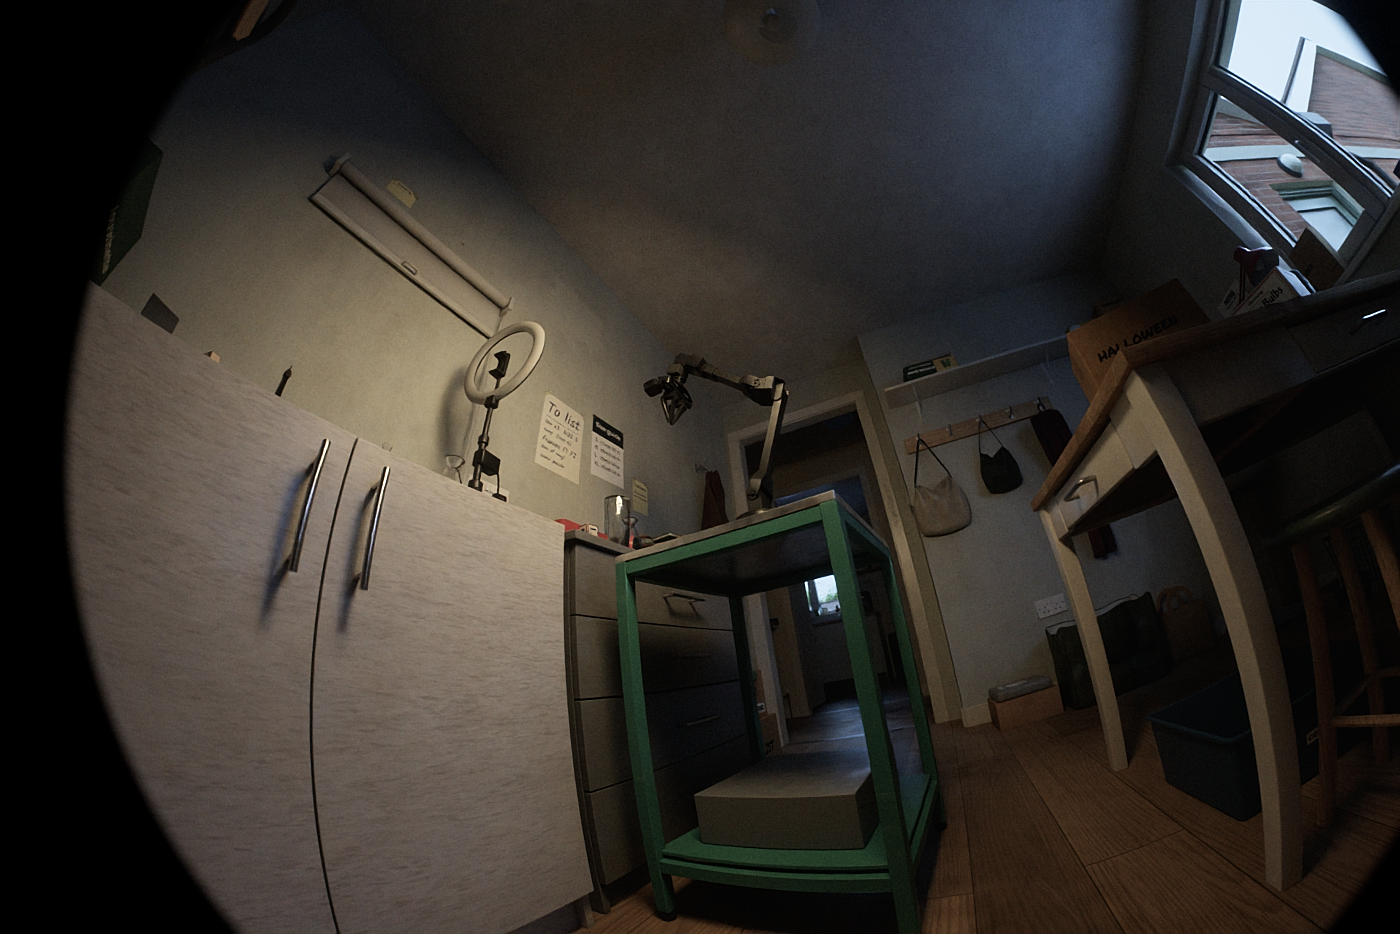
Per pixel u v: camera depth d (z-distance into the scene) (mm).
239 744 160
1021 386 2129
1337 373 323
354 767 272
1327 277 659
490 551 601
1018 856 513
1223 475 785
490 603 568
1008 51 1078
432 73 820
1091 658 806
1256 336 381
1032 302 2287
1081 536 1746
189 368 185
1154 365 429
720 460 2798
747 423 2983
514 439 1180
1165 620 1346
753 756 963
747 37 845
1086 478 661
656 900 507
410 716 373
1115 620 1353
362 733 302
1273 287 445
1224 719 522
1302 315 345
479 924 288
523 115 1105
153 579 126
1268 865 167
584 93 1105
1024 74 1161
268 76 314
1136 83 1087
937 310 2502
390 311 799
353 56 547
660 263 1914
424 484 510
